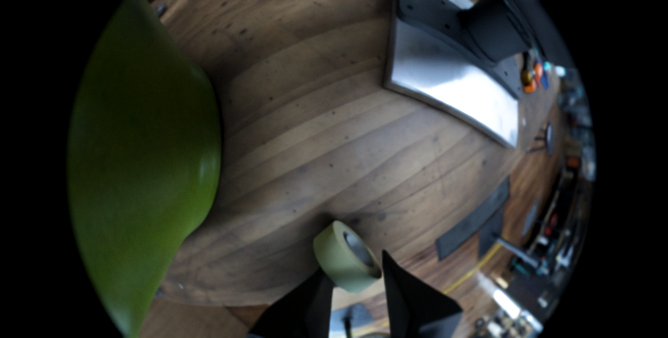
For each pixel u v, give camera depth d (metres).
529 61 0.102
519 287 0.911
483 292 1.397
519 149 0.136
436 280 1.226
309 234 0.138
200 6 0.098
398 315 0.058
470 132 0.130
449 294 1.291
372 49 0.119
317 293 0.071
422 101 0.126
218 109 0.113
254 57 0.116
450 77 0.105
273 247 0.139
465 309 1.425
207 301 0.153
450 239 1.153
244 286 0.146
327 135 0.128
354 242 0.124
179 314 0.629
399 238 0.142
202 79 0.094
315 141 0.128
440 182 0.136
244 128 0.125
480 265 1.260
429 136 0.130
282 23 0.112
